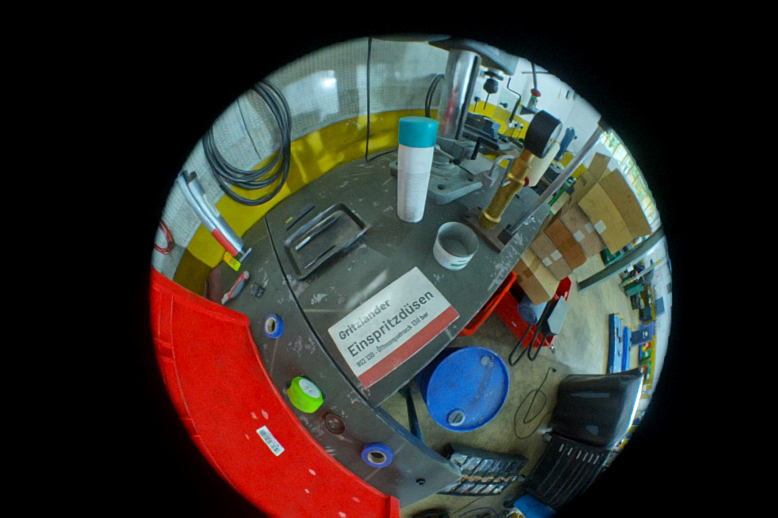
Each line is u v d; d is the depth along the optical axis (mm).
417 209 332
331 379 255
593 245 401
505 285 674
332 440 211
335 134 341
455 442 907
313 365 259
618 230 210
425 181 264
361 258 334
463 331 572
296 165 345
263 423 127
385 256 338
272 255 326
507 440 891
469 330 574
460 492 599
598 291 1501
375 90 228
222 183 136
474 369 587
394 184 421
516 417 969
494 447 873
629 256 514
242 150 132
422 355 282
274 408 178
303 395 188
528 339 1065
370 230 358
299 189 413
